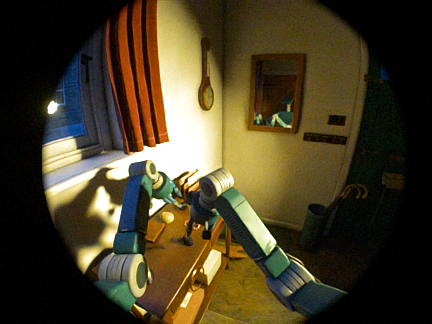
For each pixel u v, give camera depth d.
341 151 1.360
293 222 1.746
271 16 1.207
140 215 0.415
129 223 0.386
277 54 1.272
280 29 1.222
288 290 0.303
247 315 0.956
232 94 1.539
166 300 0.428
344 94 1.216
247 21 1.282
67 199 0.441
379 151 1.241
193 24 0.942
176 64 0.866
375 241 1.470
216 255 1.118
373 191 1.357
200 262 0.676
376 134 1.222
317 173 1.495
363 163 1.321
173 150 0.955
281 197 1.702
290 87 1.335
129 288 0.278
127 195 0.438
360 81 1.124
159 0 0.642
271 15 1.204
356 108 1.197
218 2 1.193
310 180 1.539
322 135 1.365
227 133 1.684
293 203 1.676
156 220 0.775
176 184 1.028
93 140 0.647
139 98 0.583
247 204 0.397
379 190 1.333
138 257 0.333
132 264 0.306
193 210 0.453
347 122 1.273
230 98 1.558
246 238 0.368
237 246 1.480
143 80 0.570
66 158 0.535
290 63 1.273
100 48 0.579
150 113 0.677
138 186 0.451
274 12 1.188
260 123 1.520
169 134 0.902
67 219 0.439
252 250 0.369
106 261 0.305
